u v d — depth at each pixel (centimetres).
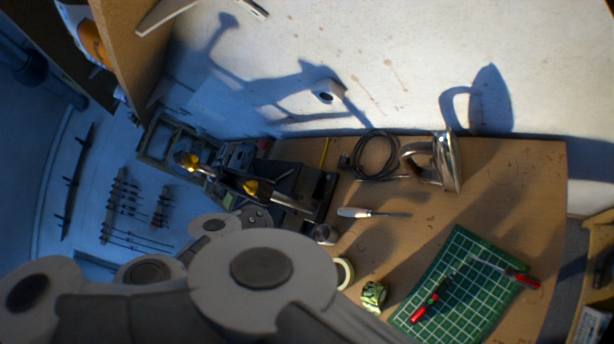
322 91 51.5
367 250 54.7
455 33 23.4
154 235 202.3
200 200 239.2
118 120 169.3
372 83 46.3
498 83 26.6
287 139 106.9
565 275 39.8
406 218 50.3
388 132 66.5
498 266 28.2
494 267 27.3
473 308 28.2
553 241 20.4
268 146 118.8
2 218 52.5
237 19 38.4
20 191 74.4
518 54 18.7
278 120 92.9
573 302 30.9
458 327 28.4
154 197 202.6
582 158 22.8
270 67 54.5
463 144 44.8
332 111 67.7
